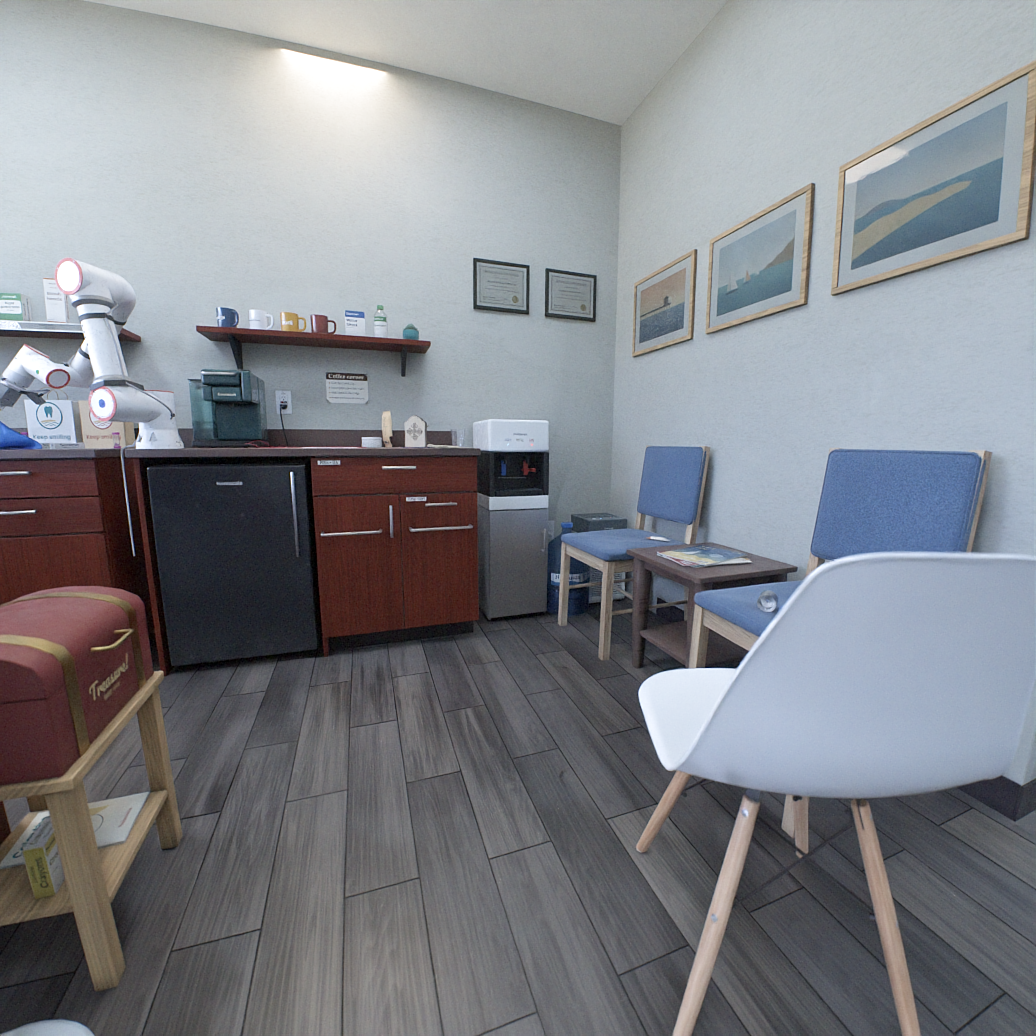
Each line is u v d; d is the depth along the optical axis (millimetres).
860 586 447
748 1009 710
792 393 1641
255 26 1905
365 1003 719
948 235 1146
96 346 1459
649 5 1821
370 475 1898
